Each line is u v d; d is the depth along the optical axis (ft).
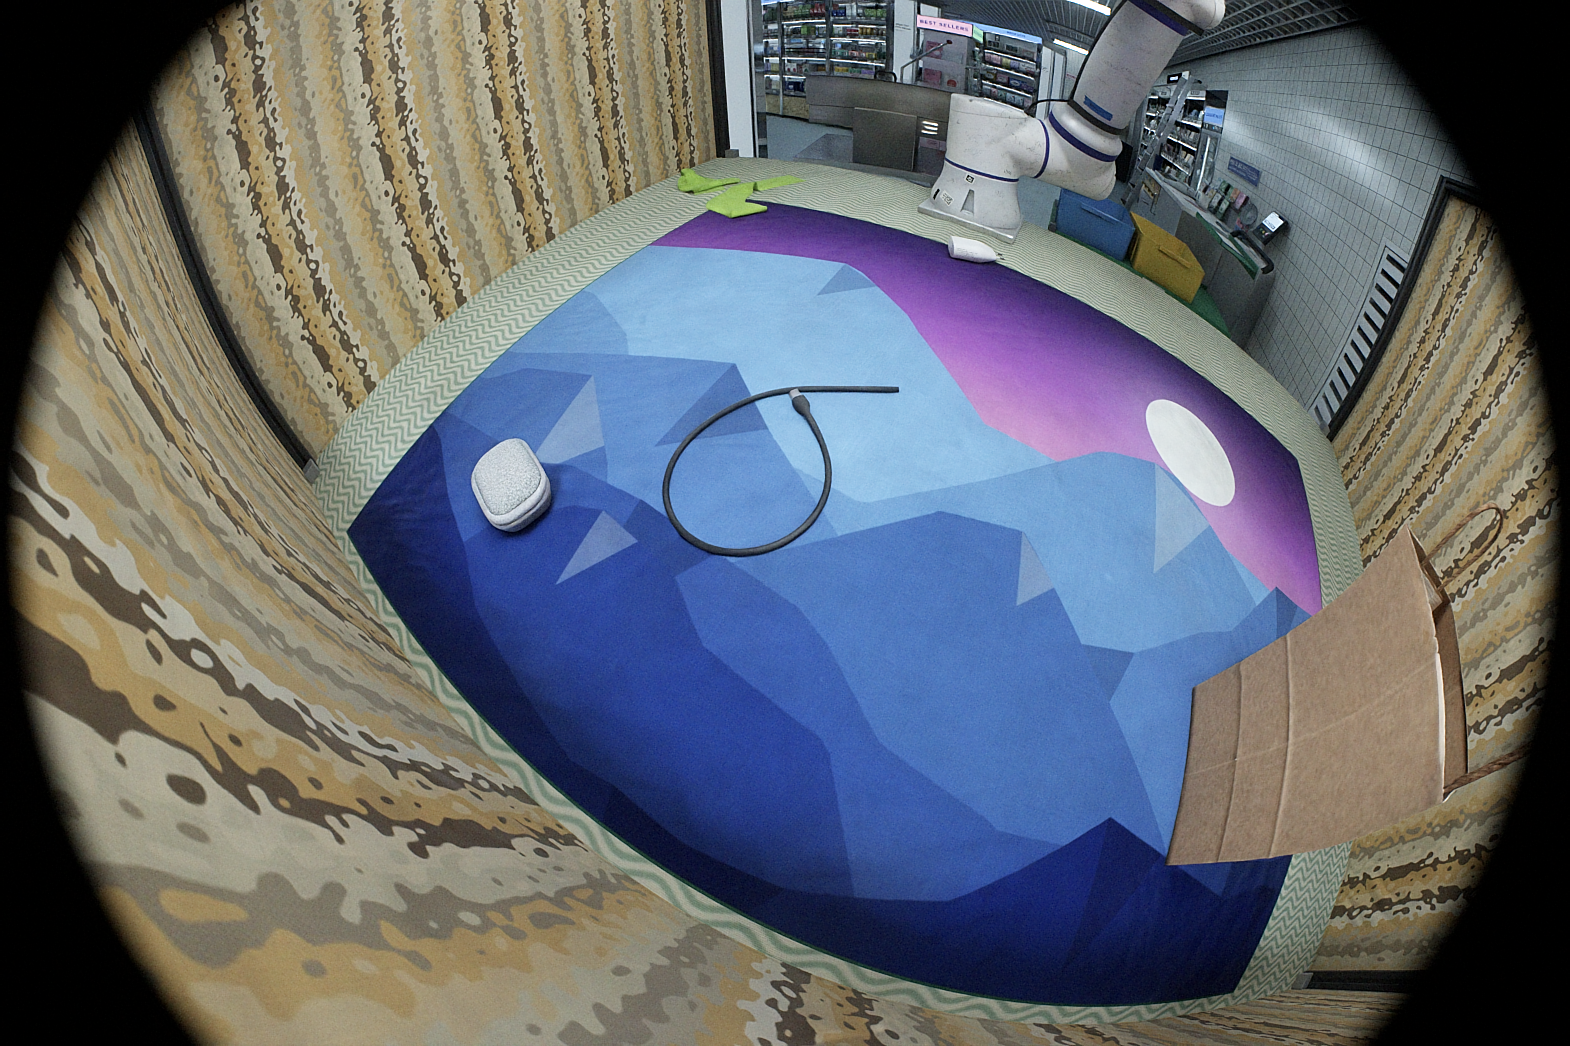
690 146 3.163
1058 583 1.306
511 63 1.318
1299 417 1.874
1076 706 1.114
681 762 1.092
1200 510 1.430
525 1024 0.200
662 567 1.365
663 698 1.176
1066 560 1.344
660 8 1.705
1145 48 0.638
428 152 1.373
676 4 1.756
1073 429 1.624
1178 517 1.415
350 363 1.733
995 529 1.405
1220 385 1.894
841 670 1.208
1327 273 1.615
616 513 1.461
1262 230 2.854
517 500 1.340
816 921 0.875
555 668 1.211
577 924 0.523
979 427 1.616
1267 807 0.492
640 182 3.012
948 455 1.551
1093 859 0.873
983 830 0.970
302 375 1.421
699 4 1.888
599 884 0.762
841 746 1.109
